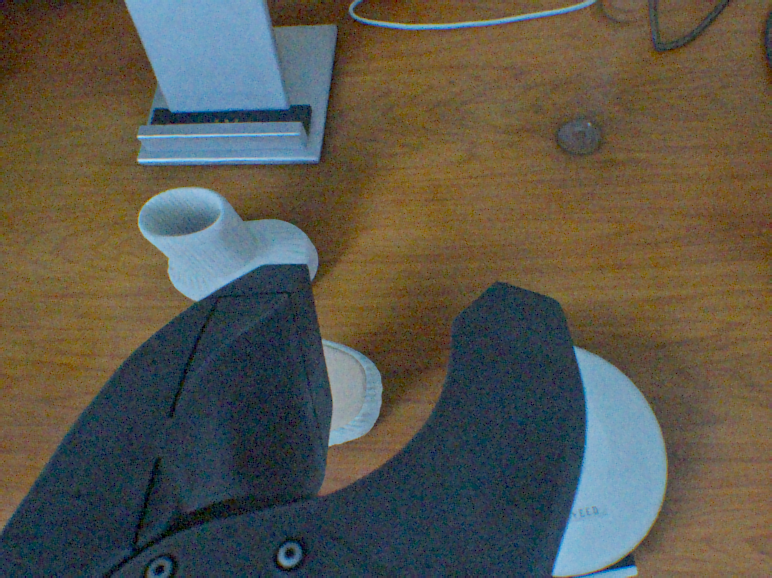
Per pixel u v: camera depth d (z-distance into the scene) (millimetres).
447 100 415
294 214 397
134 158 434
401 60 434
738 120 378
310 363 146
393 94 424
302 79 426
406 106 418
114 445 84
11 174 444
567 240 363
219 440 107
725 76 392
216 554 69
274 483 135
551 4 435
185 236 296
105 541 72
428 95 419
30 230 422
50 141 451
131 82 463
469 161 394
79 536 73
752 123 376
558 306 120
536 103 404
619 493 272
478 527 70
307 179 406
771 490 297
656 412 319
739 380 319
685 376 323
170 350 103
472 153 396
